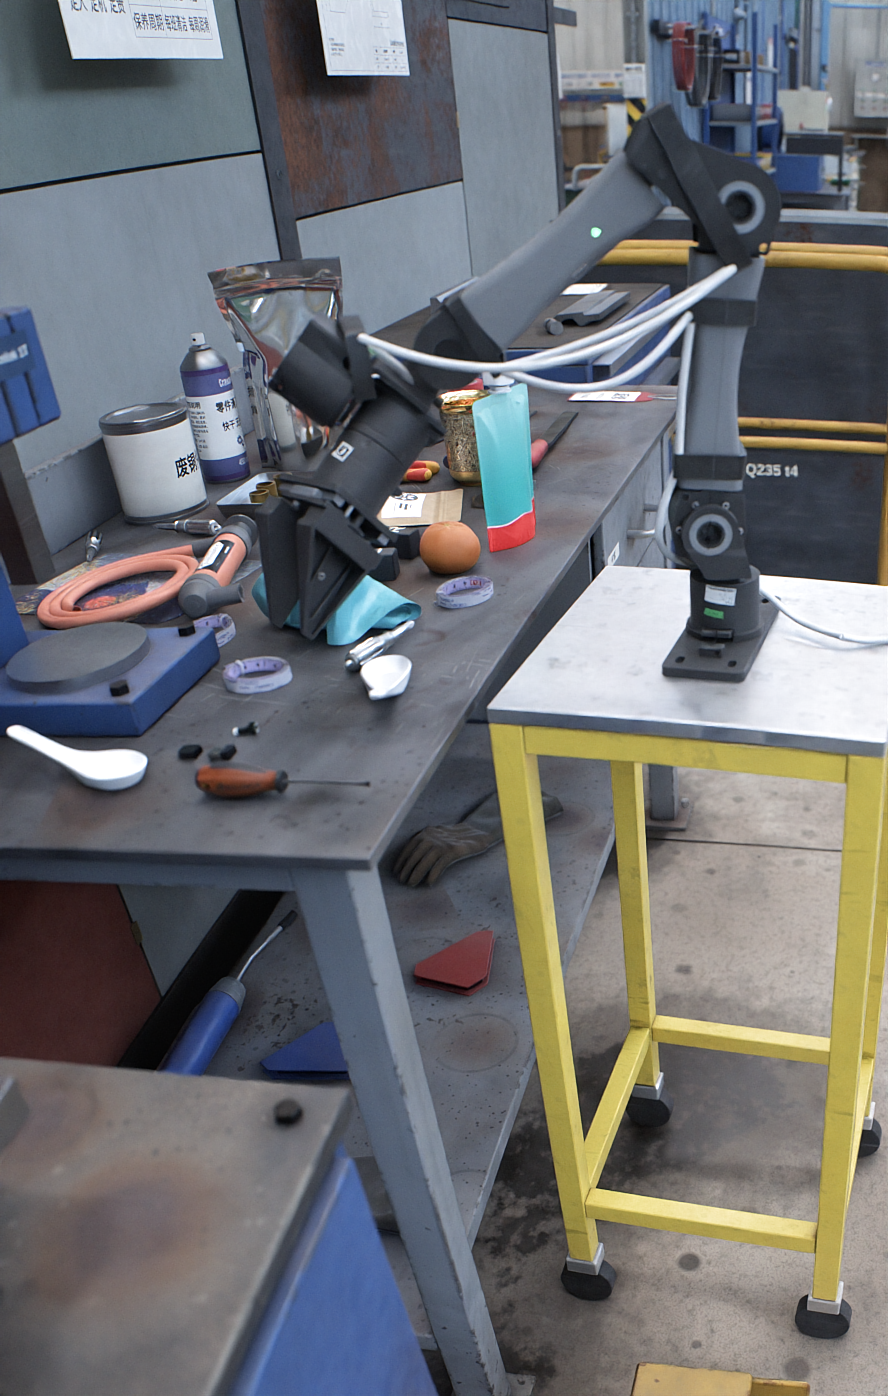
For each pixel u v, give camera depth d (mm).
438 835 1943
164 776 885
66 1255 604
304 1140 672
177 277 1583
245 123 1679
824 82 11660
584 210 786
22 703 919
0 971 1424
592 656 1048
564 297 2362
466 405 1346
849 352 2960
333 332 828
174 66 1476
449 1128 1518
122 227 1437
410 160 2305
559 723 974
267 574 913
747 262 814
